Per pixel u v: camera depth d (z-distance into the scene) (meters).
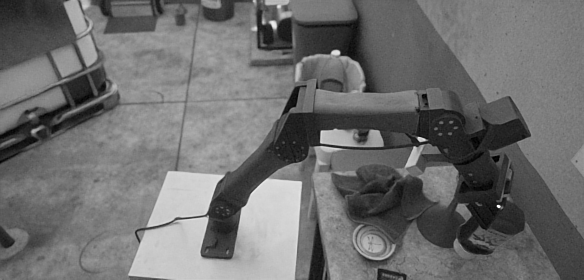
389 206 0.950
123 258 1.785
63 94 2.245
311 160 2.219
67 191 2.050
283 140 0.669
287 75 2.791
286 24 2.810
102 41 3.086
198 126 2.409
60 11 1.974
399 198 0.972
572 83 0.802
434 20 1.389
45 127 2.285
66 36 2.057
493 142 0.619
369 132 1.638
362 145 1.677
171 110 2.513
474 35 1.145
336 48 2.336
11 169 2.152
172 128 2.395
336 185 0.991
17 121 2.221
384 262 0.877
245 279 0.869
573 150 0.807
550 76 0.861
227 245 0.917
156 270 0.882
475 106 0.632
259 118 2.466
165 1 3.519
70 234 1.870
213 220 0.894
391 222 0.948
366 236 0.915
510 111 0.599
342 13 2.214
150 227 0.954
